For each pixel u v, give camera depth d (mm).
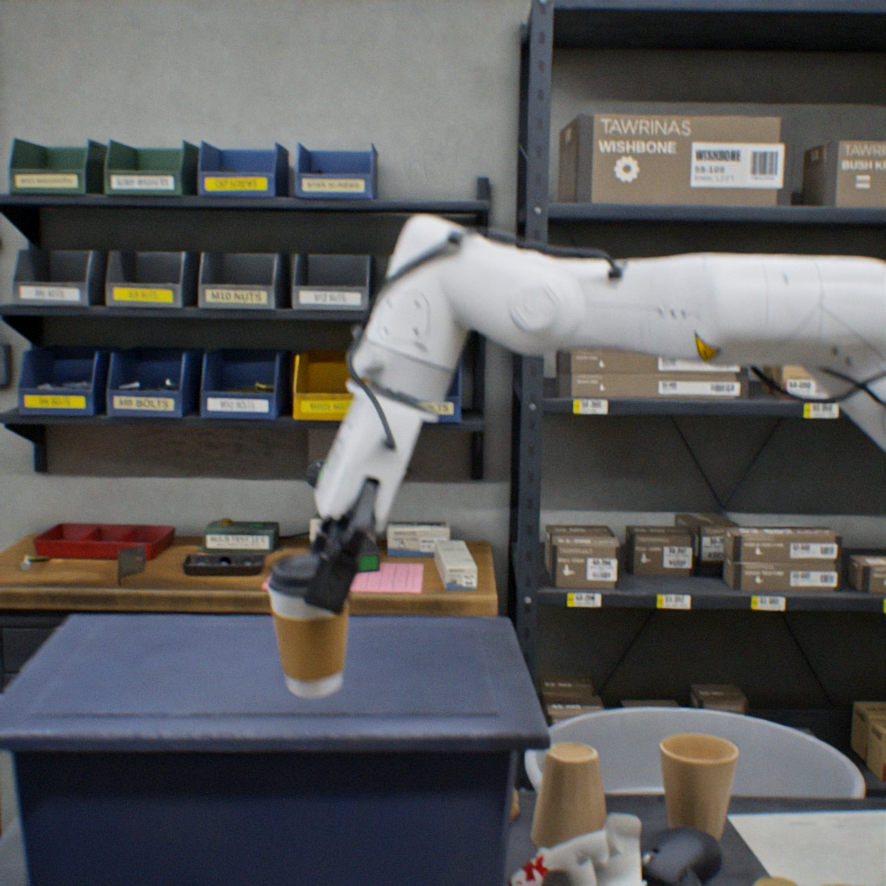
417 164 2820
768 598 2474
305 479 2919
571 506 2920
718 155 2390
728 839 1423
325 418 2619
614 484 2912
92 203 2575
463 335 1003
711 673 2970
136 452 2915
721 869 1352
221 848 1085
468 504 2922
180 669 1195
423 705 1109
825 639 2955
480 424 2627
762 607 2477
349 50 2789
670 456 2902
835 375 1051
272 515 2931
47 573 2559
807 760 2274
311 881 1094
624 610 2952
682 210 2377
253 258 2807
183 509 2932
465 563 2506
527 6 2772
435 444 2904
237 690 1140
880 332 980
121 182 2557
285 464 2915
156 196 2572
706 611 2950
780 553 2502
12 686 1149
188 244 2850
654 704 2645
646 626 2956
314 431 2846
